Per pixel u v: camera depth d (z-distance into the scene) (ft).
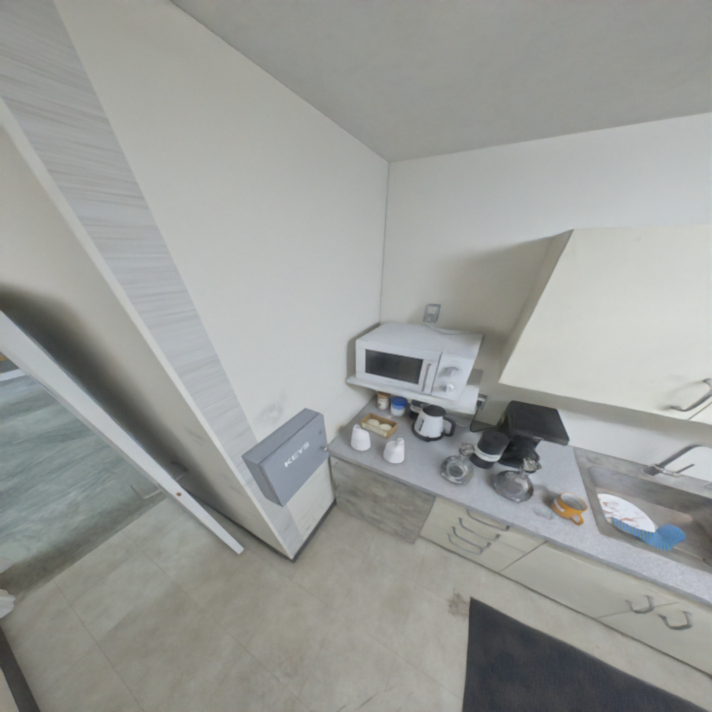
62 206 0.999
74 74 0.927
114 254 1.177
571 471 3.623
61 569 4.473
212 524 3.784
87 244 1.091
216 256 1.591
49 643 3.628
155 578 4.353
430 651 3.566
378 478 3.804
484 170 2.665
